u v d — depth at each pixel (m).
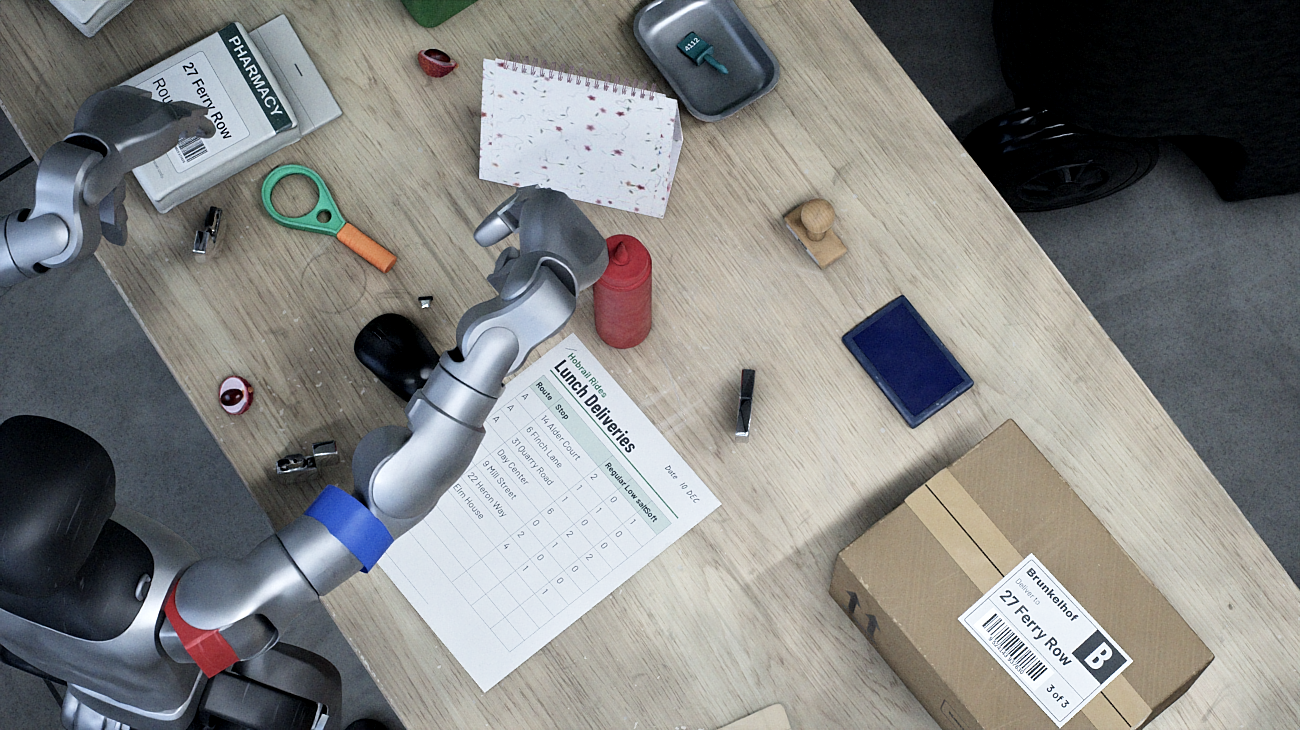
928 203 2.779
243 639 2.405
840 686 2.628
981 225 2.772
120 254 2.755
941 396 2.704
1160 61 3.190
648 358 2.726
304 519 2.417
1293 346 3.668
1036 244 2.767
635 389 2.716
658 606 2.650
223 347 2.726
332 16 2.837
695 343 2.731
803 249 2.762
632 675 2.629
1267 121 3.423
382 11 2.839
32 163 3.734
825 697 2.624
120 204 2.493
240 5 2.840
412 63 2.821
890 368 2.712
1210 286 3.693
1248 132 3.453
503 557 2.662
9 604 2.387
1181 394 3.647
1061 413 2.713
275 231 2.764
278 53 2.814
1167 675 2.490
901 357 2.716
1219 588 2.659
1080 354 2.731
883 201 2.779
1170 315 3.680
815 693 2.625
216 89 2.764
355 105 2.806
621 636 2.641
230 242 2.760
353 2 2.842
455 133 2.798
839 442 2.702
